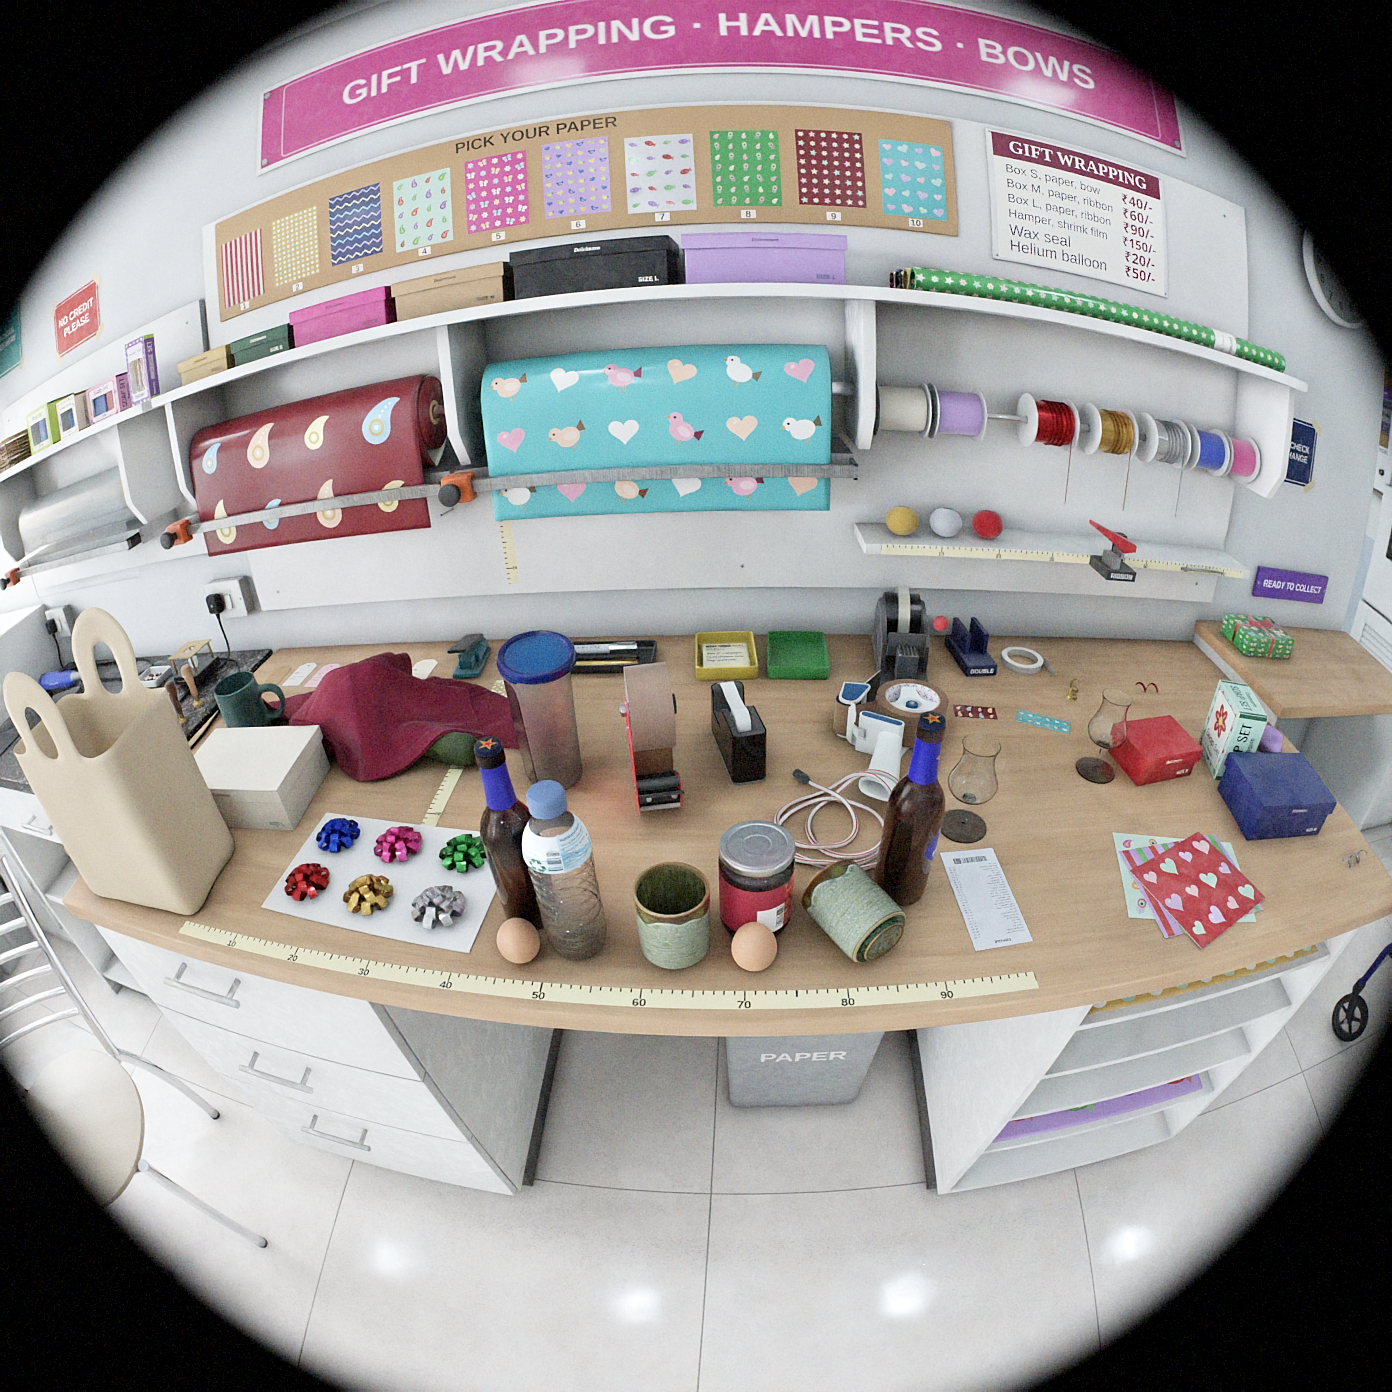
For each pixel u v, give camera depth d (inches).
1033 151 29.59
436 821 34.39
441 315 32.08
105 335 37.97
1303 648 42.18
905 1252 39.05
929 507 44.06
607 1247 41.56
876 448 42.31
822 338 38.83
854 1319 34.36
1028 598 47.60
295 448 37.98
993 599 47.91
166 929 26.64
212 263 35.39
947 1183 39.47
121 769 23.26
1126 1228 35.22
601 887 30.35
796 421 36.24
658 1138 50.80
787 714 41.57
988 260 34.69
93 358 38.30
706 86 30.51
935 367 39.05
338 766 38.72
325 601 50.39
